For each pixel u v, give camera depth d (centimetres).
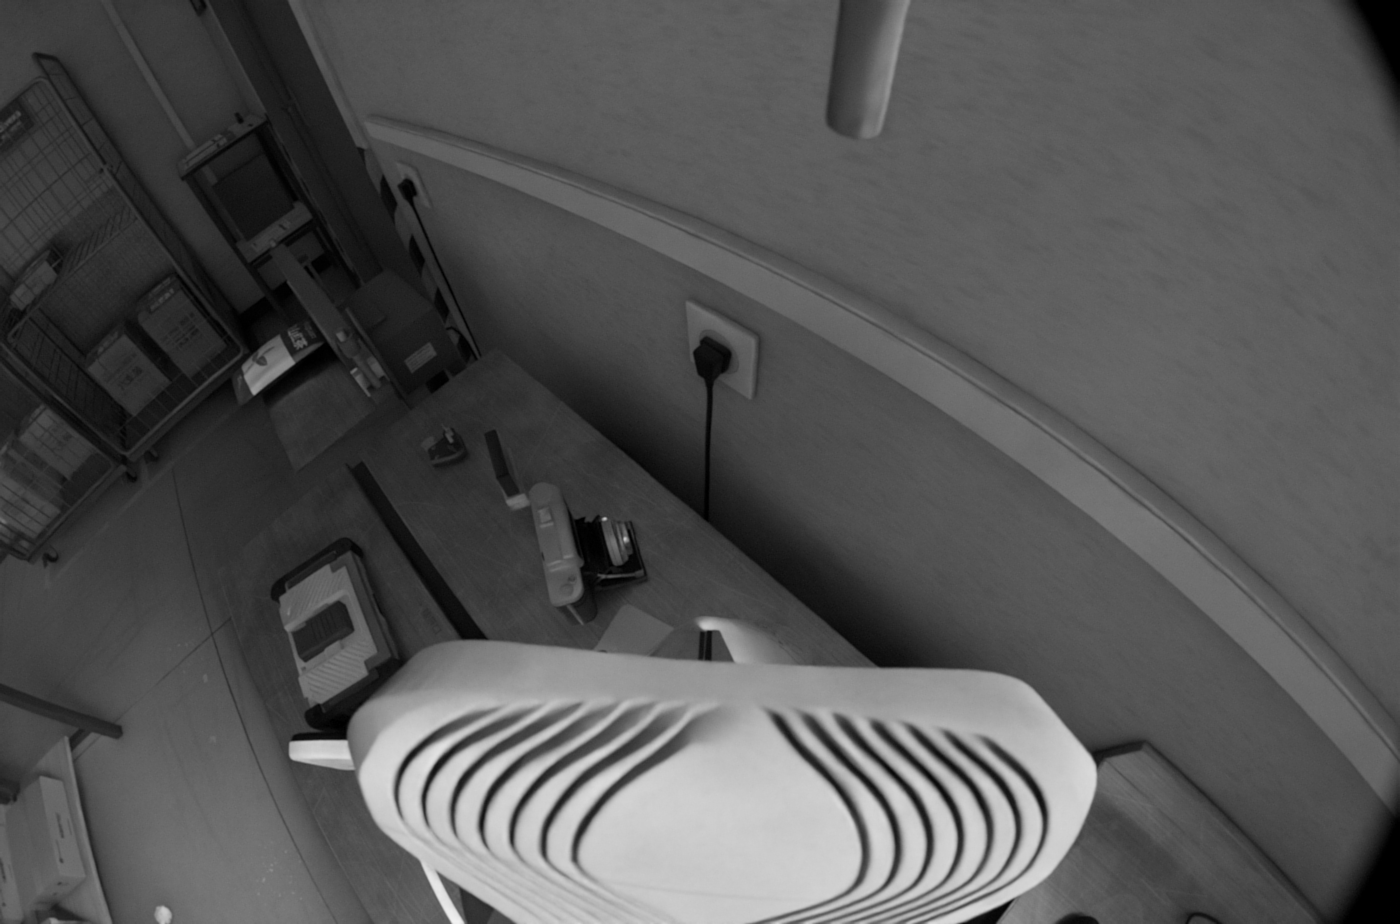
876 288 31.9
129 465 220.7
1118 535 23.0
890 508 45.0
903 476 41.0
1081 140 15.5
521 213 66.3
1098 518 23.9
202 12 143.4
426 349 98.9
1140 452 21.0
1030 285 22.4
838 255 32.8
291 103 157.1
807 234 33.8
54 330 186.4
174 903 102.4
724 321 47.3
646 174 42.8
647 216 43.8
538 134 50.7
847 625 67.1
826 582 64.7
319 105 138.5
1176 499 19.8
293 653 62.7
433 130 68.4
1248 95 7.9
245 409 218.8
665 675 5.9
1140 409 19.9
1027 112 16.9
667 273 50.6
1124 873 25.5
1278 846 14.8
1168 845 24.8
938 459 36.4
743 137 32.2
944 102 20.0
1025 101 16.6
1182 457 18.5
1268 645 14.7
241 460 200.0
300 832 113.9
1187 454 18.2
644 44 32.3
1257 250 10.7
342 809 50.1
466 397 81.7
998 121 18.4
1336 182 6.2
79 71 136.3
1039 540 31.3
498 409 78.8
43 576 192.7
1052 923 26.0
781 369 46.2
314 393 94.3
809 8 21.9
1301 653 12.5
